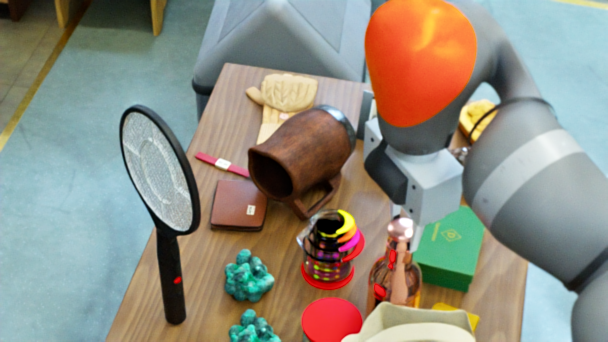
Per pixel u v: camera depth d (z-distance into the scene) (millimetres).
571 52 3263
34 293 2714
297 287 1700
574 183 1025
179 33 3429
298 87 1984
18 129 3153
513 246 1074
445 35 1103
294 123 1777
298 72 2186
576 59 3238
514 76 1136
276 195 1800
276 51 2155
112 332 1660
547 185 1024
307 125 1767
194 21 3470
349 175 1866
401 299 1480
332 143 1766
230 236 1784
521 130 1051
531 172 1032
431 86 1127
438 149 1239
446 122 1194
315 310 1514
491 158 1057
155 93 3228
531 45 3295
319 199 1830
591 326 945
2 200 2952
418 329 1344
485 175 1063
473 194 1085
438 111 1166
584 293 982
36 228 2870
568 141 1053
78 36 3453
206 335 1646
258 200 1811
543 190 1025
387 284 1473
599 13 3400
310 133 1759
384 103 1190
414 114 1171
